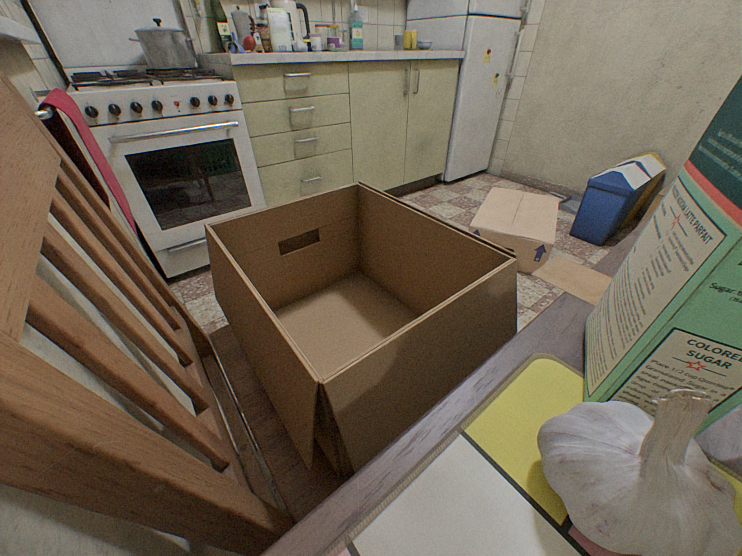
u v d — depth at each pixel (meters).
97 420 0.131
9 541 0.143
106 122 1.009
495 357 0.189
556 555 0.113
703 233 0.108
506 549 0.114
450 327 0.330
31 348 0.232
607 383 0.143
